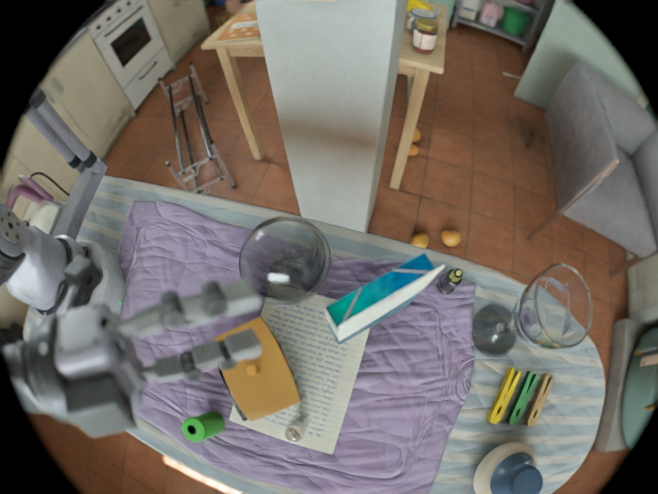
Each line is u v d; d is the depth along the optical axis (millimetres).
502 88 1741
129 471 964
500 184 1451
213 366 186
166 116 1661
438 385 331
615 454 912
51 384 97
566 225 1375
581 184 885
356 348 347
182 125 1619
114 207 419
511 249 1329
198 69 1832
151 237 397
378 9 369
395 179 1359
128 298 367
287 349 347
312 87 578
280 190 1435
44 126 232
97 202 424
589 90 805
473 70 1798
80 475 903
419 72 792
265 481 291
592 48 1025
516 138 1571
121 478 942
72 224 313
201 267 381
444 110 1626
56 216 434
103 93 1282
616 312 1200
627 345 1021
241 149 1528
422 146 1524
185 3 1521
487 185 1447
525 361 336
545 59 1305
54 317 132
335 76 536
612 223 931
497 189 1440
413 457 301
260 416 256
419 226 1368
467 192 1430
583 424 296
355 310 241
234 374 269
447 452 303
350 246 390
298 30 442
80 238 401
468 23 1936
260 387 266
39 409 102
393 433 313
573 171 948
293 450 307
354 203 994
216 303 159
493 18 1826
